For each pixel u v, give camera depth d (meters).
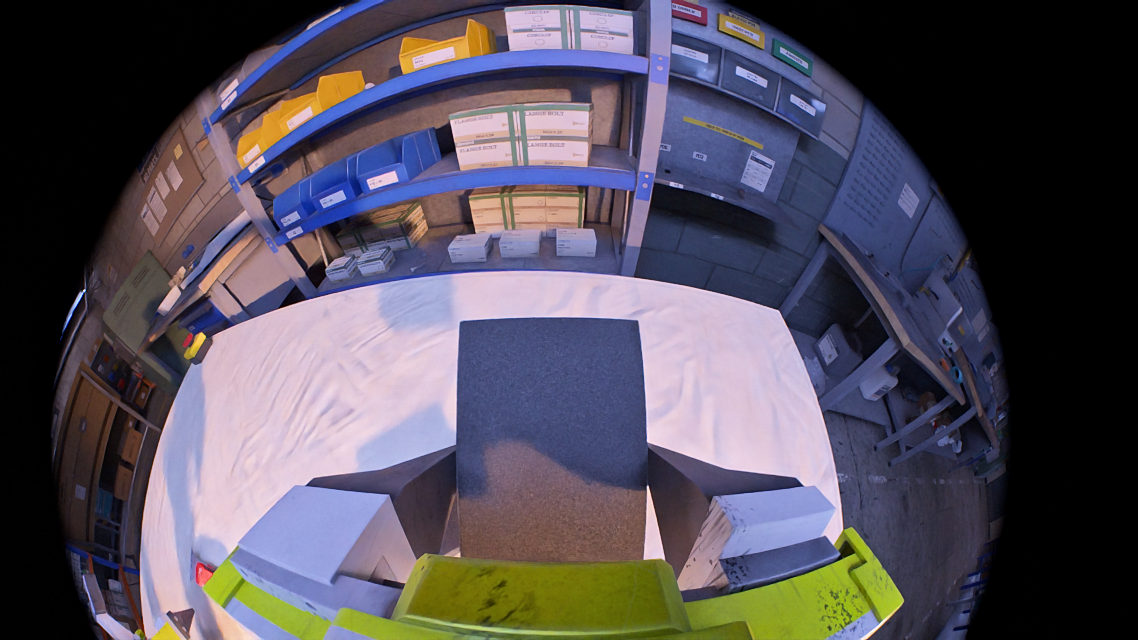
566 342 0.108
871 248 0.416
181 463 0.281
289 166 0.512
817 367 0.901
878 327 0.732
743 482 0.064
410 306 0.344
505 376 0.108
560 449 0.106
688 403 0.262
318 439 0.272
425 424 0.270
